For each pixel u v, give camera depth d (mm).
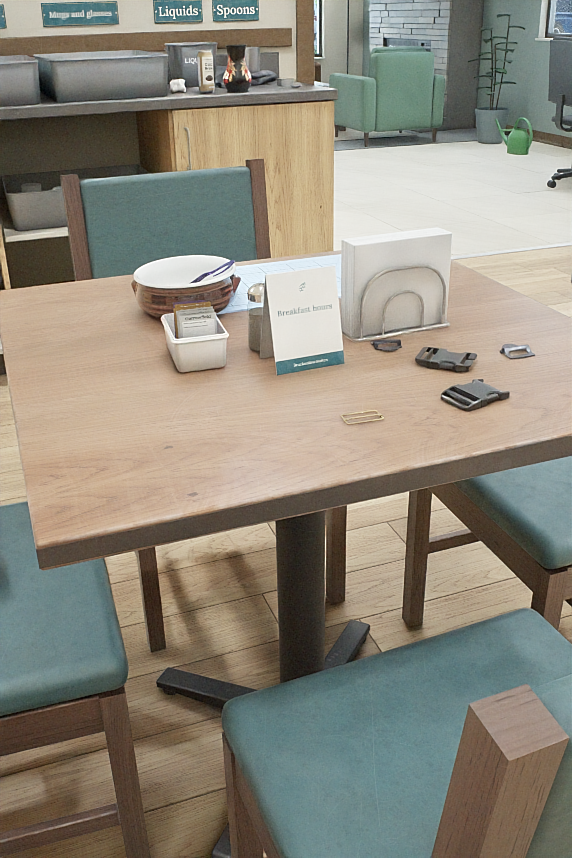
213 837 1279
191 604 1791
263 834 858
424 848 751
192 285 1149
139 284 1180
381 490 797
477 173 6335
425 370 1007
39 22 2997
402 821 777
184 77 3024
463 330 1129
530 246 4385
